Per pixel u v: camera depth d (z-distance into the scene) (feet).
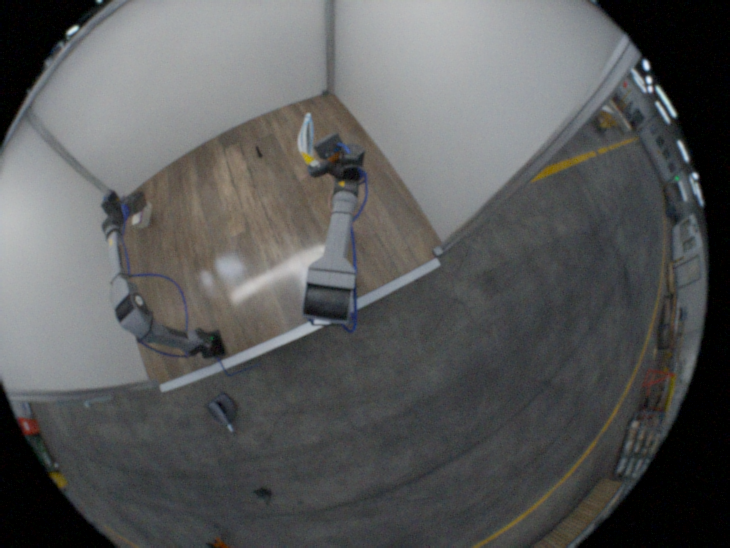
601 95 0.389
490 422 4.793
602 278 5.903
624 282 5.916
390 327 5.426
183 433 4.462
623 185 7.784
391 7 1.271
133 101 1.732
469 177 1.934
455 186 2.191
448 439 4.714
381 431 4.801
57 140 1.002
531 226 6.219
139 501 3.014
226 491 4.037
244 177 3.106
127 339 2.297
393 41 1.640
